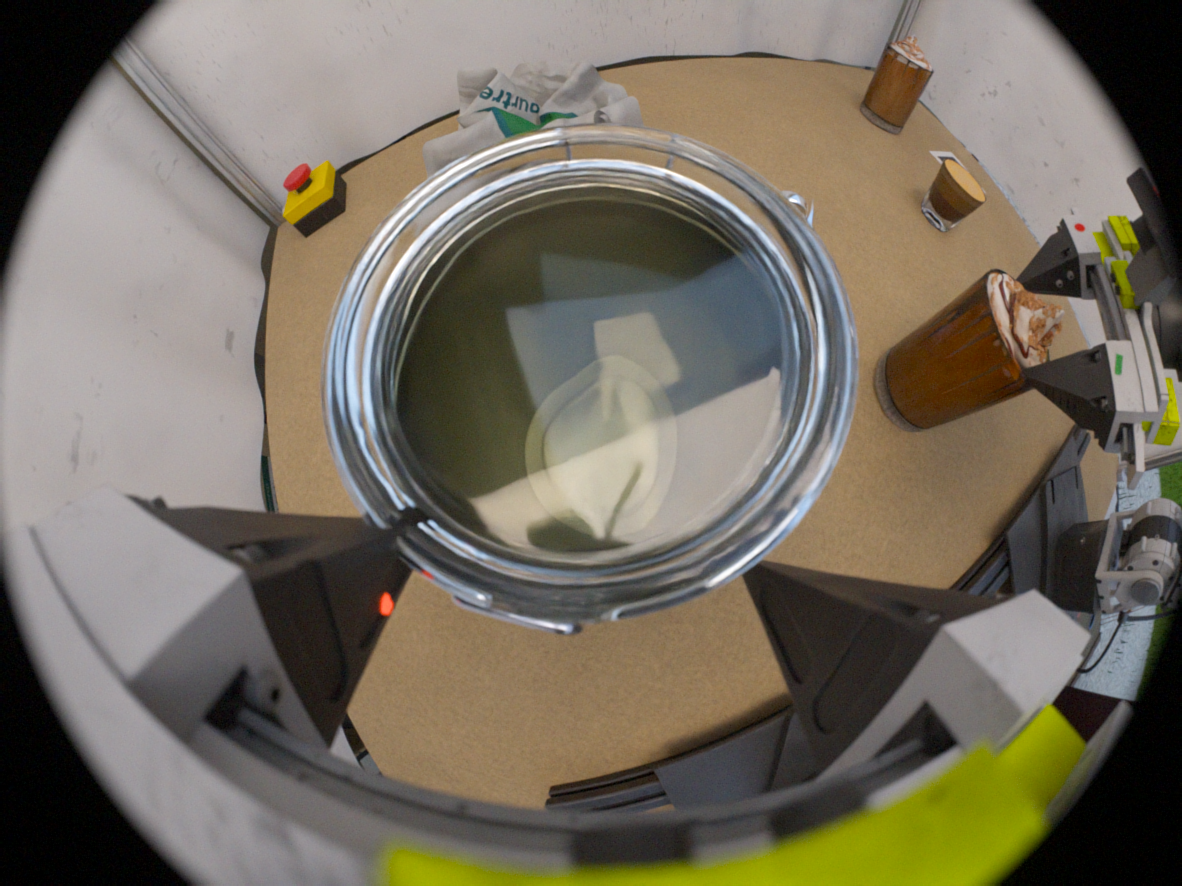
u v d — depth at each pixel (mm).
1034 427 238
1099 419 62
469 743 231
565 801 191
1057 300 264
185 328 219
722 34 352
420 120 383
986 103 225
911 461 251
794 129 341
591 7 287
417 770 224
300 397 309
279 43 160
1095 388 63
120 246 115
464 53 306
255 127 237
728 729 221
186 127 149
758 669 231
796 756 171
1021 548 185
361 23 198
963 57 195
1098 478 198
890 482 250
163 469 171
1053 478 185
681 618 245
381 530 68
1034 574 175
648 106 360
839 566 241
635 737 226
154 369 166
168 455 179
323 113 294
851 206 309
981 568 209
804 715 53
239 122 212
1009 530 192
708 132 342
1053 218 228
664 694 233
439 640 253
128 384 136
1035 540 183
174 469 184
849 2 248
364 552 56
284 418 306
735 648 236
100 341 102
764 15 318
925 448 252
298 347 322
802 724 52
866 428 261
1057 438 228
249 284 321
